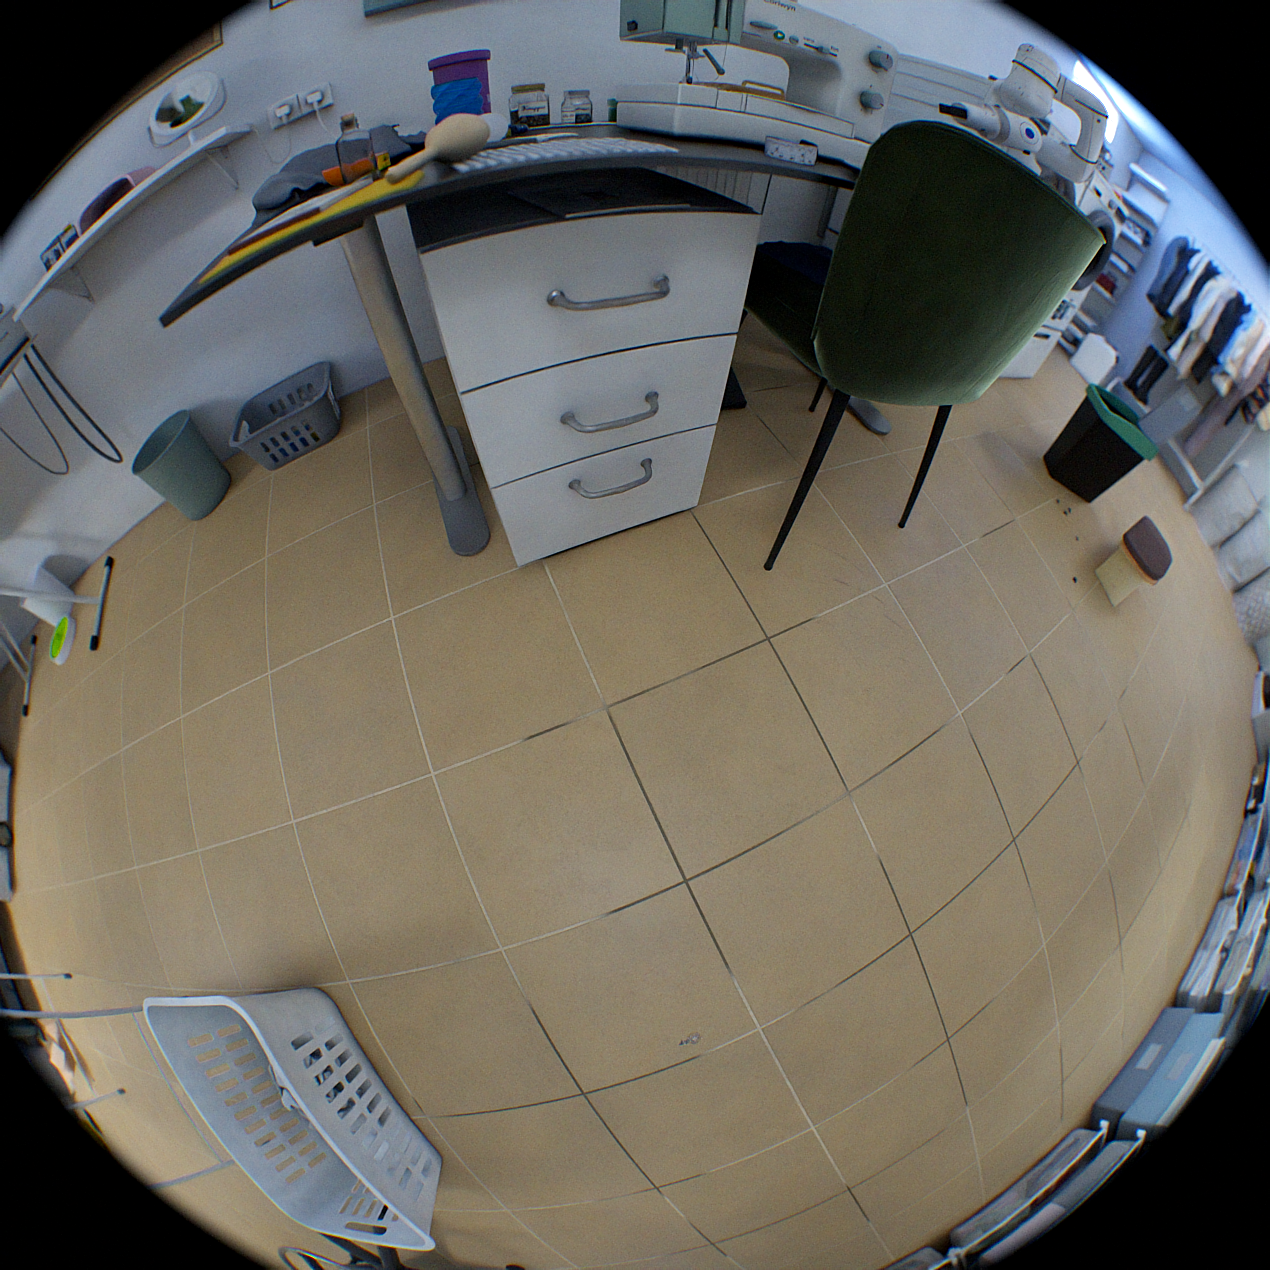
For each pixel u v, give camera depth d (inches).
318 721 29.51
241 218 18.49
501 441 22.24
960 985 21.54
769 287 21.51
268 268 25.40
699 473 32.18
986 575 36.28
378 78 12.33
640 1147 17.17
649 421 25.34
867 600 34.59
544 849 26.90
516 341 17.14
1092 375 62.03
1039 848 25.62
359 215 7.55
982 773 28.68
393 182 8.10
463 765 28.88
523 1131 17.52
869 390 19.74
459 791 28.16
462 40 11.44
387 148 12.84
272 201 9.34
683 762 29.39
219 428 37.38
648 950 24.33
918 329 15.11
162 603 33.18
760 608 34.02
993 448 44.77
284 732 28.96
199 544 36.19
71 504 26.75
